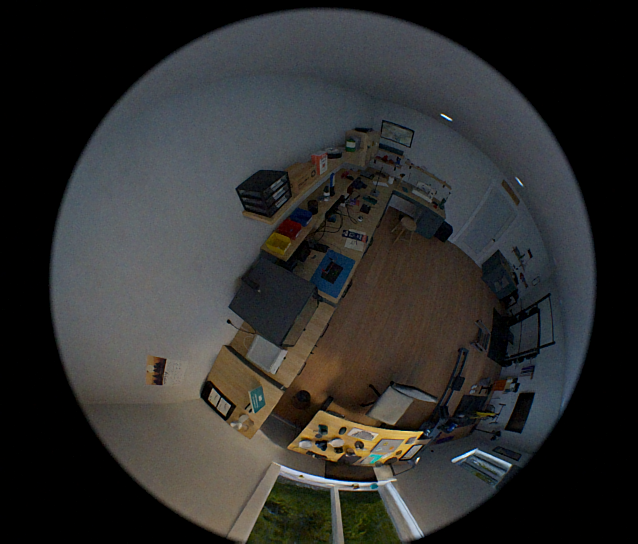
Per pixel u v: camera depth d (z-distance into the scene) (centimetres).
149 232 26.2
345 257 137.6
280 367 112.9
